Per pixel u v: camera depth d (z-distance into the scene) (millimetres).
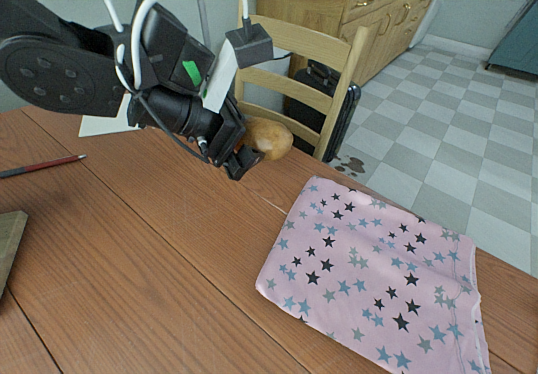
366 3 1176
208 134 293
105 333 265
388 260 329
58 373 242
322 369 259
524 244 1269
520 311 319
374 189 1439
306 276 316
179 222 362
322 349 271
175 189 403
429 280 313
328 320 284
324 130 705
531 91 2534
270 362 259
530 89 2565
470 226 1317
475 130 1968
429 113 2092
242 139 349
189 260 325
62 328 265
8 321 266
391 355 264
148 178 413
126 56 192
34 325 265
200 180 420
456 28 3029
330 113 665
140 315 278
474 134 1927
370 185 1458
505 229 1324
